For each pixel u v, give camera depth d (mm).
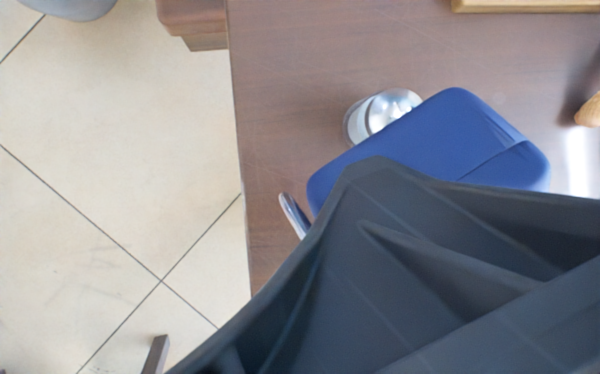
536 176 114
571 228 75
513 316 52
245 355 66
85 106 1044
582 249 74
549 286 55
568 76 353
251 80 333
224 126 1072
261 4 331
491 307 65
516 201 84
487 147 123
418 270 82
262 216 339
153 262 1074
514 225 87
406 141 133
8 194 1039
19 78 1029
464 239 91
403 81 343
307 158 339
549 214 78
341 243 96
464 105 132
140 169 1061
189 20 621
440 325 73
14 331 1055
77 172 1049
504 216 88
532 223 82
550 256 81
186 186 1071
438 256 74
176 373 56
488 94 348
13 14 1021
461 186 99
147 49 1049
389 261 89
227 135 1074
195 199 1075
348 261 91
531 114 352
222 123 1071
